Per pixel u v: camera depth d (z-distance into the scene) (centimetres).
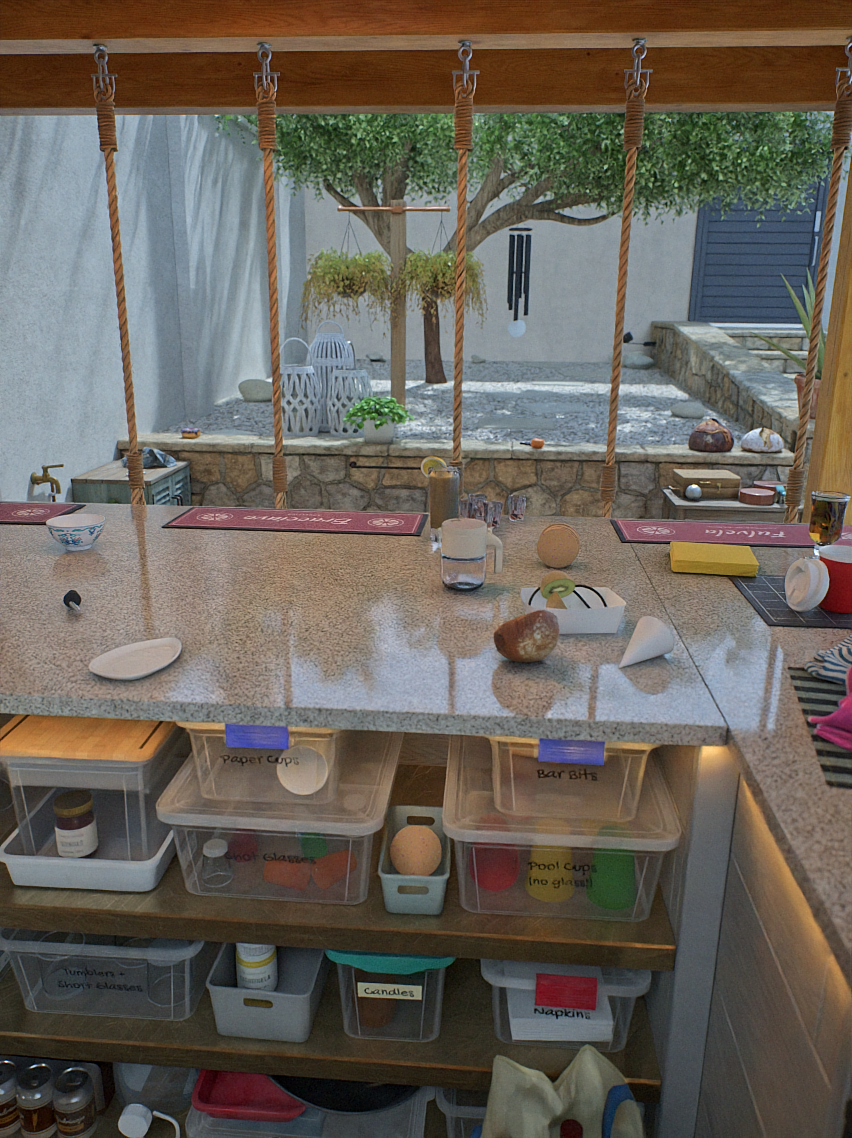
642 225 904.0
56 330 416.0
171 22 217.0
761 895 109.9
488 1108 123.9
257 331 760.8
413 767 179.7
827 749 110.2
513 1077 128.7
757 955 110.8
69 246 425.8
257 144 741.8
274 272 237.6
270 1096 158.4
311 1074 142.5
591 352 943.4
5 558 187.6
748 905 115.2
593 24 209.8
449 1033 146.1
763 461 460.3
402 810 152.1
